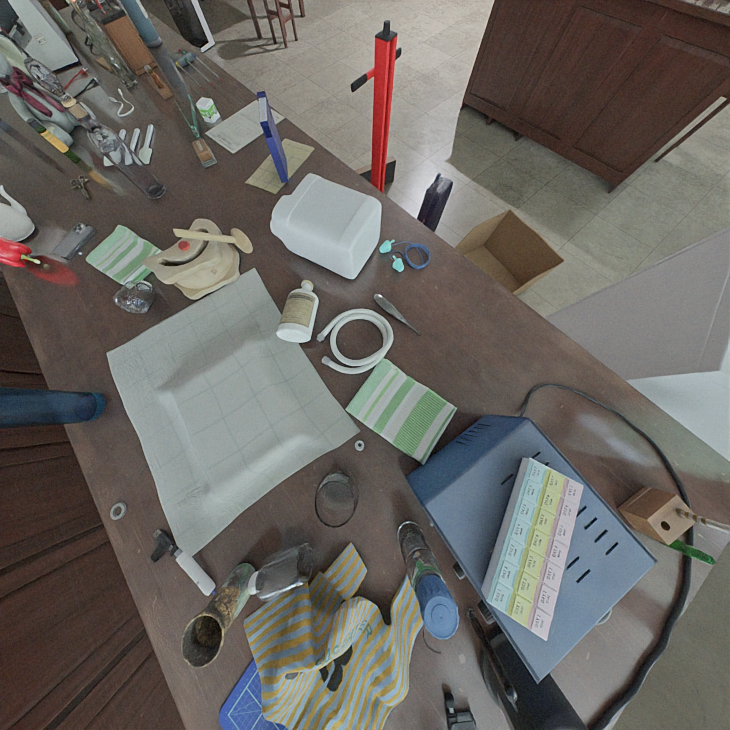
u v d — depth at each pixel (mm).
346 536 368
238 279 528
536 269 1330
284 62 2416
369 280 511
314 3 2781
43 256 580
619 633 318
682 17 1091
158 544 377
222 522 380
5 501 808
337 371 451
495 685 287
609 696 300
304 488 391
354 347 465
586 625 232
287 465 400
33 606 708
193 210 603
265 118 483
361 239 427
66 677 673
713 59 1100
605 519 258
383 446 406
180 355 477
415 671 316
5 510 794
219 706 315
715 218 1565
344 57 2390
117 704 708
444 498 272
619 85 1341
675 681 598
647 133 1374
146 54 798
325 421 422
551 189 1713
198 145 630
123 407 450
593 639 317
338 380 446
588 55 1354
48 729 608
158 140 700
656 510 326
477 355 447
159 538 371
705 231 1537
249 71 2397
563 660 312
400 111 2077
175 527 382
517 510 248
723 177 1668
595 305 776
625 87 1330
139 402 451
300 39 2542
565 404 412
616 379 421
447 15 2545
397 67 2289
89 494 1015
